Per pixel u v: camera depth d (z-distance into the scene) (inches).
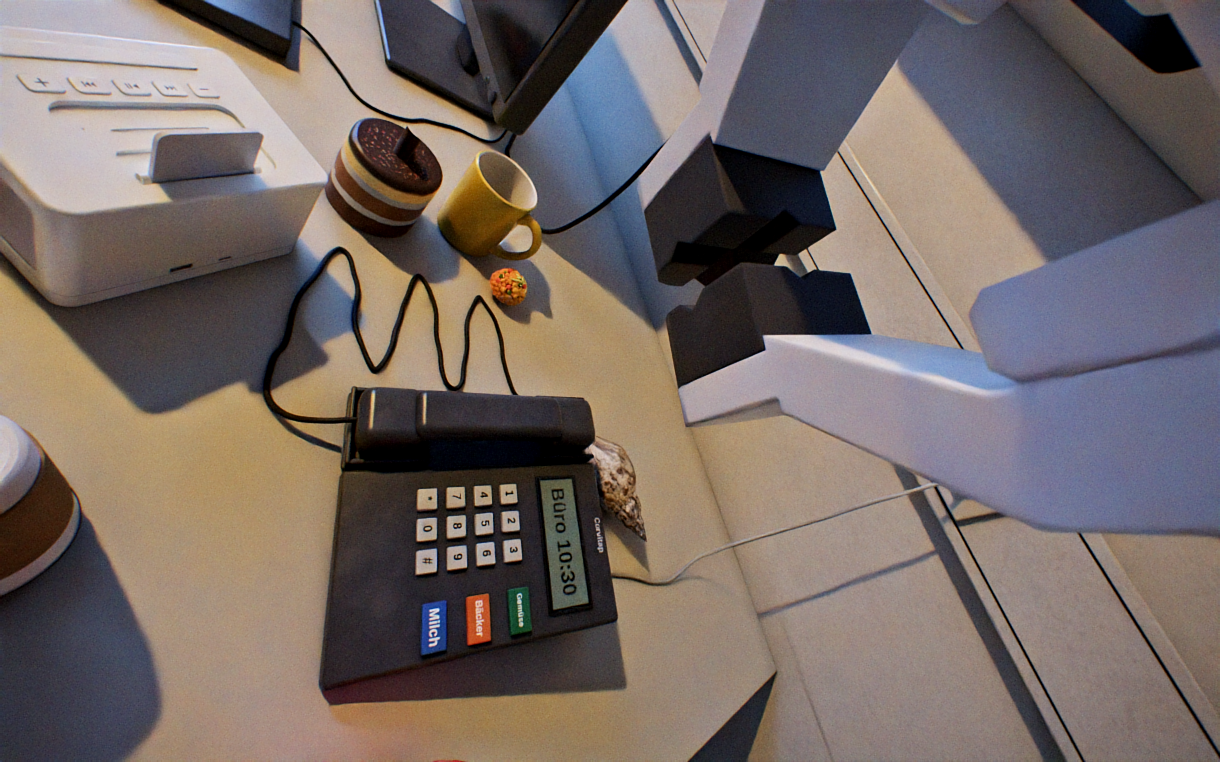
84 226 9.21
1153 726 14.28
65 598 8.94
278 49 18.39
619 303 28.83
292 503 12.19
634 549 20.11
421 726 11.95
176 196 10.27
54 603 8.82
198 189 10.67
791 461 23.81
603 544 15.62
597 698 15.72
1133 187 16.53
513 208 19.11
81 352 10.68
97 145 9.77
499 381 19.10
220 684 9.84
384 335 16.35
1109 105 16.95
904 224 21.34
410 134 16.07
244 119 12.32
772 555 24.02
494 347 19.77
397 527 12.94
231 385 12.44
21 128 8.88
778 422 24.46
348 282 16.31
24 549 7.57
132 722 8.82
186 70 11.80
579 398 17.95
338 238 16.84
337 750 10.64
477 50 23.06
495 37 21.89
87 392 10.45
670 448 25.51
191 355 12.13
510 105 20.99
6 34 9.41
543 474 15.84
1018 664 16.45
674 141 2.16
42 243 9.39
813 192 2.20
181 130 9.68
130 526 9.97
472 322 19.54
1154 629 14.44
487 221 19.53
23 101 9.10
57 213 8.73
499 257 21.60
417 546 12.94
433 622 12.09
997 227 19.03
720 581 23.25
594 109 37.02
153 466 10.65
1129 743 14.56
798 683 22.57
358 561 12.12
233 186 11.28
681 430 27.14
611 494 18.70
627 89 34.66
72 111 9.73
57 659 8.56
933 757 18.81
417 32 25.81
